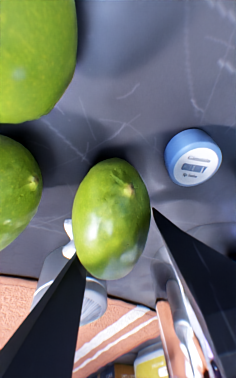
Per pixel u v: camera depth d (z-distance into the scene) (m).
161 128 0.129
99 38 0.096
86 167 0.145
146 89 0.113
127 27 0.094
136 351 0.464
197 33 0.099
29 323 0.090
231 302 0.051
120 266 0.099
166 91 0.114
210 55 0.105
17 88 0.051
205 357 0.155
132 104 0.117
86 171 0.148
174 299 0.188
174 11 0.093
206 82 0.113
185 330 0.172
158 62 0.104
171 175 0.133
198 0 0.091
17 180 0.099
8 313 0.278
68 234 0.179
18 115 0.060
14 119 0.062
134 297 0.300
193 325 0.167
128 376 0.510
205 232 0.195
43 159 0.138
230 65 0.109
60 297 0.104
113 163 0.112
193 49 0.103
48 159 0.138
